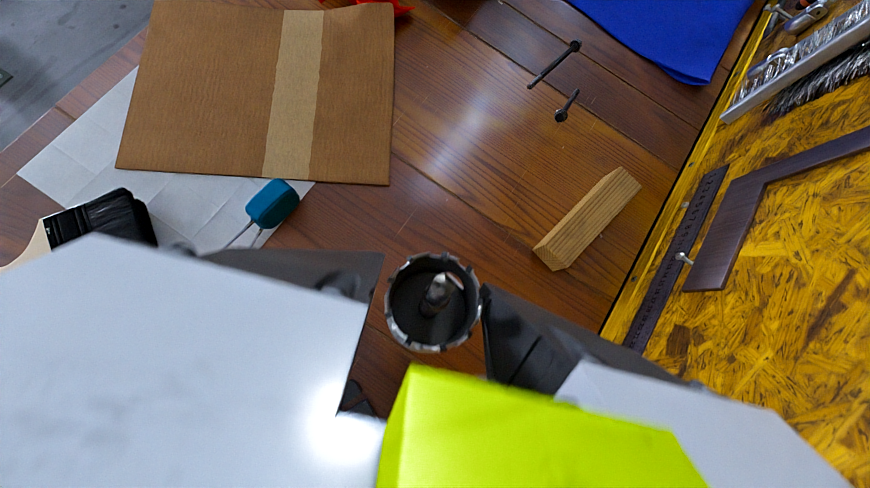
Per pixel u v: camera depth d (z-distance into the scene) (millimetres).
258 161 339
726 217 282
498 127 384
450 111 381
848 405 149
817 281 191
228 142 340
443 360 323
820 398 159
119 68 347
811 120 269
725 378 204
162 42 354
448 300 99
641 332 292
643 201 385
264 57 364
